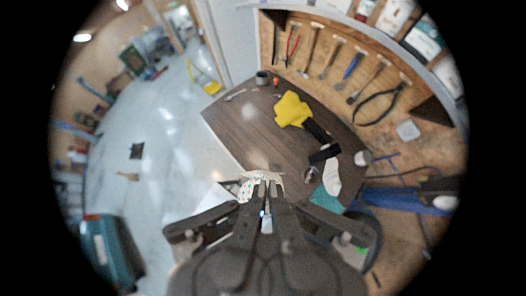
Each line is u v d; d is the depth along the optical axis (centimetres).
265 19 37.2
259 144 49.6
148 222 94.1
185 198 116.0
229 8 65.8
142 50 300.7
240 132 52.4
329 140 42.6
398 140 25.0
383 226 52.8
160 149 147.1
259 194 8.5
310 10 13.1
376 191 43.2
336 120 52.3
